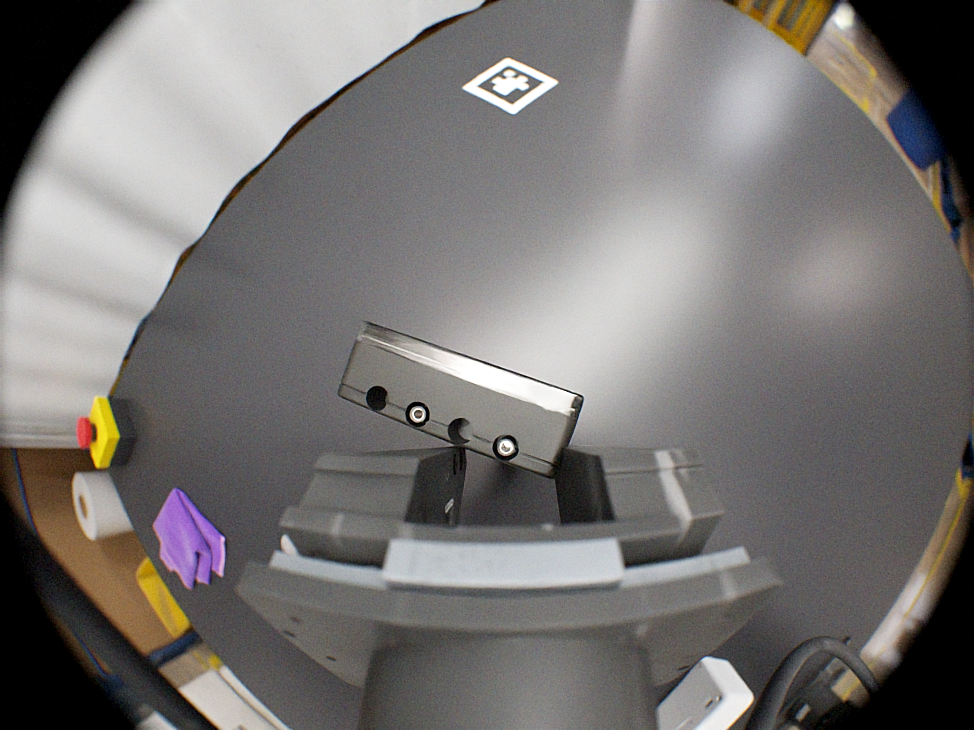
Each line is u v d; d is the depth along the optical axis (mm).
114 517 694
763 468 250
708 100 297
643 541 58
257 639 275
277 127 330
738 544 244
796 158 278
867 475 230
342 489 75
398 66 342
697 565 55
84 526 609
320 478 78
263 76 261
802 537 235
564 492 131
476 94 322
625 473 75
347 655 60
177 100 199
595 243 289
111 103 135
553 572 53
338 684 261
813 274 263
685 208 285
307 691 262
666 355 272
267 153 343
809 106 284
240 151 312
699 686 199
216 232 339
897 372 236
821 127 279
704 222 282
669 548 60
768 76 295
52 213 141
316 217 321
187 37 150
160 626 757
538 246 294
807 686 189
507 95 318
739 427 258
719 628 51
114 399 312
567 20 331
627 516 66
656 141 296
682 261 280
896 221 251
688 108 298
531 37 330
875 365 242
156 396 323
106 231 223
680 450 78
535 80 318
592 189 295
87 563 618
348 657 61
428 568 55
